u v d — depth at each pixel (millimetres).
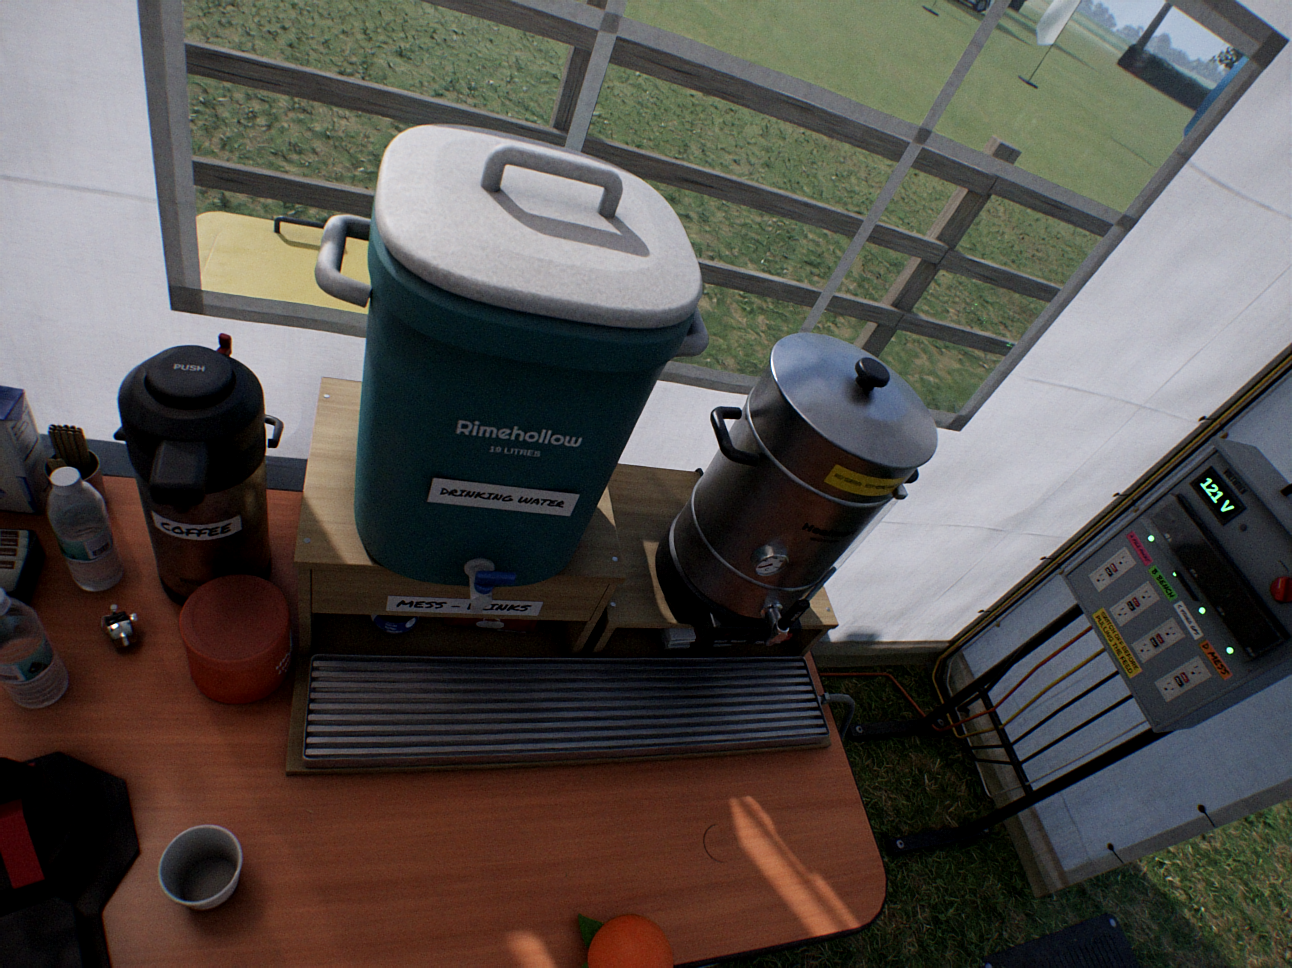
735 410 904
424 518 741
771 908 967
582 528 845
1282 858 2428
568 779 991
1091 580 1572
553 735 983
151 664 884
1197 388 1560
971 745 2262
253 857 790
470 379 607
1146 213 1139
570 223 630
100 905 699
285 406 1114
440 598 905
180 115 762
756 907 961
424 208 570
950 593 2103
